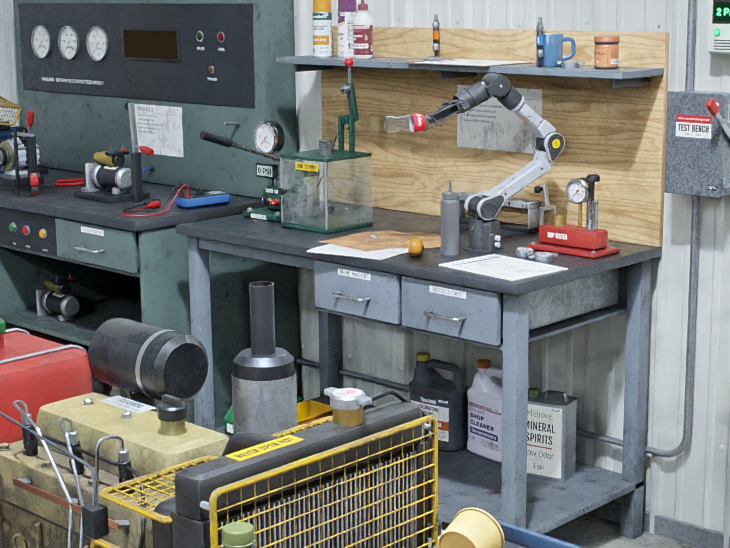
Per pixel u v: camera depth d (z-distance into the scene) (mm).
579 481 4202
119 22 5446
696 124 3811
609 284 4047
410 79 4624
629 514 4209
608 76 3829
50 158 5936
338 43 4668
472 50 4422
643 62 3994
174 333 2425
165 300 4745
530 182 4061
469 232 4048
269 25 4907
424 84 4585
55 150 5900
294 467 1901
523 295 3638
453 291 3749
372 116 4771
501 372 4365
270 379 2335
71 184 5439
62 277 5564
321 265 4094
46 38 5807
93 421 2314
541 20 4002
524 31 4269
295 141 5074
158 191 5261
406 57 4621
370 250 4039
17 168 5399
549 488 4147
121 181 5024
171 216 4703
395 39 4643
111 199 4983
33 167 5401
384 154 4760
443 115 3923
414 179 4682
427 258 3931
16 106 5375
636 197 4082
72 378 2803
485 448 4406
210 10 5058
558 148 4056
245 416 2352
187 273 4800
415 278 3841
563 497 4073
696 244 3974
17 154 5391
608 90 4091
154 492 1969
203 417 4636
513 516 3750
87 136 5722
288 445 1944
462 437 4490
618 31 4049
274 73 4954
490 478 4236
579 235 3950
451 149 4548
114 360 2453
